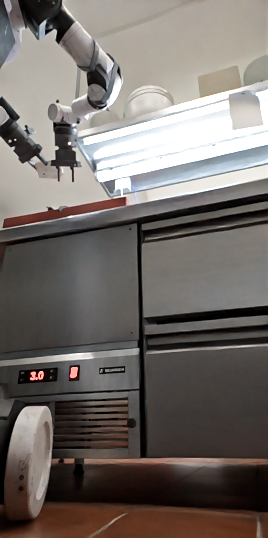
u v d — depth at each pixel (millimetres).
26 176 3609
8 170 3527
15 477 651
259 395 827
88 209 1226
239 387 847
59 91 2731
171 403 877
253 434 799
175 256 1046
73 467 1839
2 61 1050
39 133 3103
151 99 1990
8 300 1178
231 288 954
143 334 1029
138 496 932
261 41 2366
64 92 2739
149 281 1036
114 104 2782
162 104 2000
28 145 1427
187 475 1395
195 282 992
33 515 681
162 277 1029
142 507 785
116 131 1997
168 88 2663
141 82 2615
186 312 963
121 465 1903
